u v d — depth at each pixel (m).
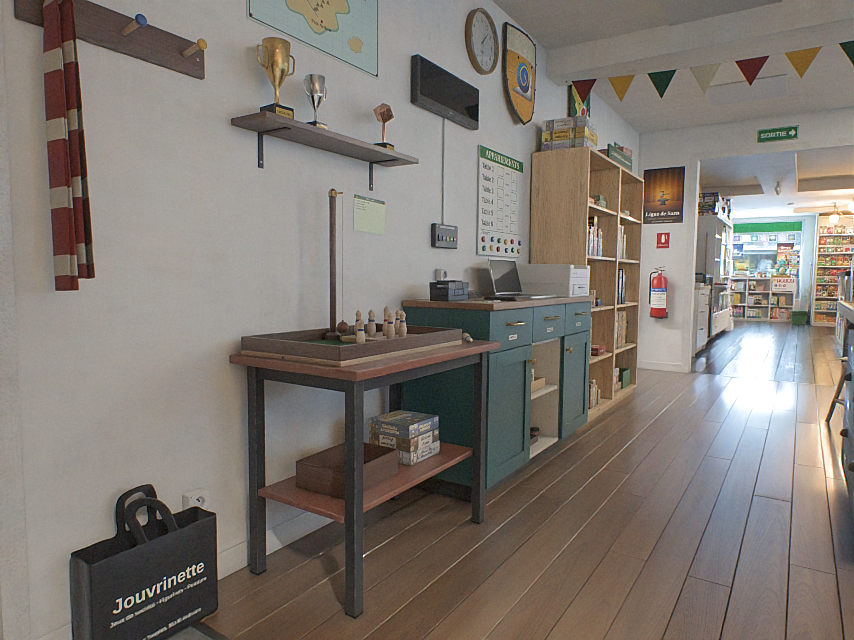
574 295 3.344
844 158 7.544
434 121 2.841
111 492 1.581
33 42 1.370
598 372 4.408
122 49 1.526
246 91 1.891
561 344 3.228
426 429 2.214
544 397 3.282
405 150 2.650
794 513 2.468
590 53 3.828
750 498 2.632
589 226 3.930
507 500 2.582
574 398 3.434
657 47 3.596
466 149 3.119
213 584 1.696
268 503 2.059
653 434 3.691
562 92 4.269
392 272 2.612
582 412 3.577
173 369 1.719
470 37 3.026
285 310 2.081
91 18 1.457
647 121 5.772
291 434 2.137
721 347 8.372
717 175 8.877
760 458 3.219
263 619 1.679
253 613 1.705
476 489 2.328
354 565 1.670
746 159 7.665
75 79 1.354
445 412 2.580
